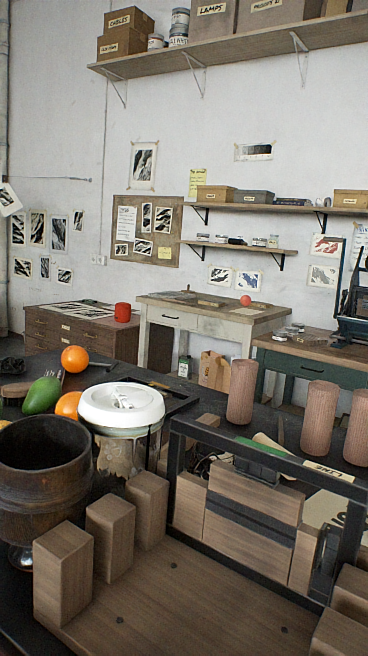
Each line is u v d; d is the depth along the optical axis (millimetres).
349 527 415
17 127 4287
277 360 2336
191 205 3004
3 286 4629
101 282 3913
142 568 495
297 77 2701
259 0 2467
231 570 503
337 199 2450
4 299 4665
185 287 3402
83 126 3782
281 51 2686
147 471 553
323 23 2288
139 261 3604
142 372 1225
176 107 3226
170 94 3240
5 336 4752
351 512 412
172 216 3364
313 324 2864
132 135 3493
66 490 450
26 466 541
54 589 404
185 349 3395
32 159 4222
